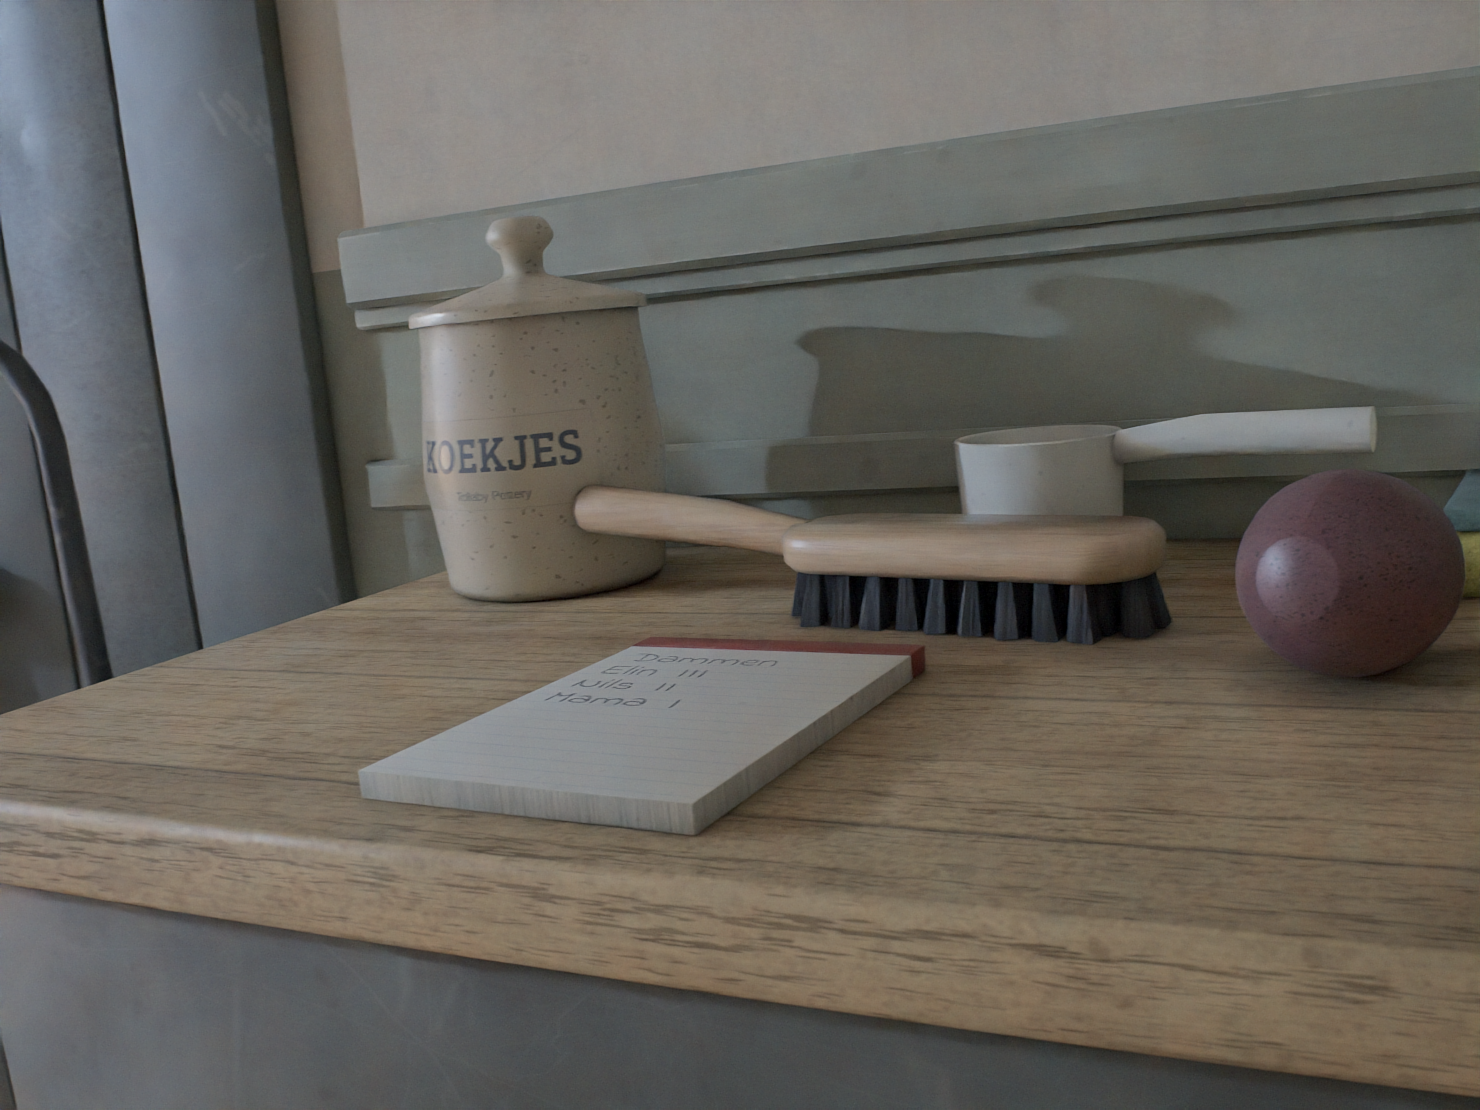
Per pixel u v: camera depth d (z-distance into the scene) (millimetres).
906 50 653
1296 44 580
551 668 504
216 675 546
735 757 354
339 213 818
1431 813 295
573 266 736
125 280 880
